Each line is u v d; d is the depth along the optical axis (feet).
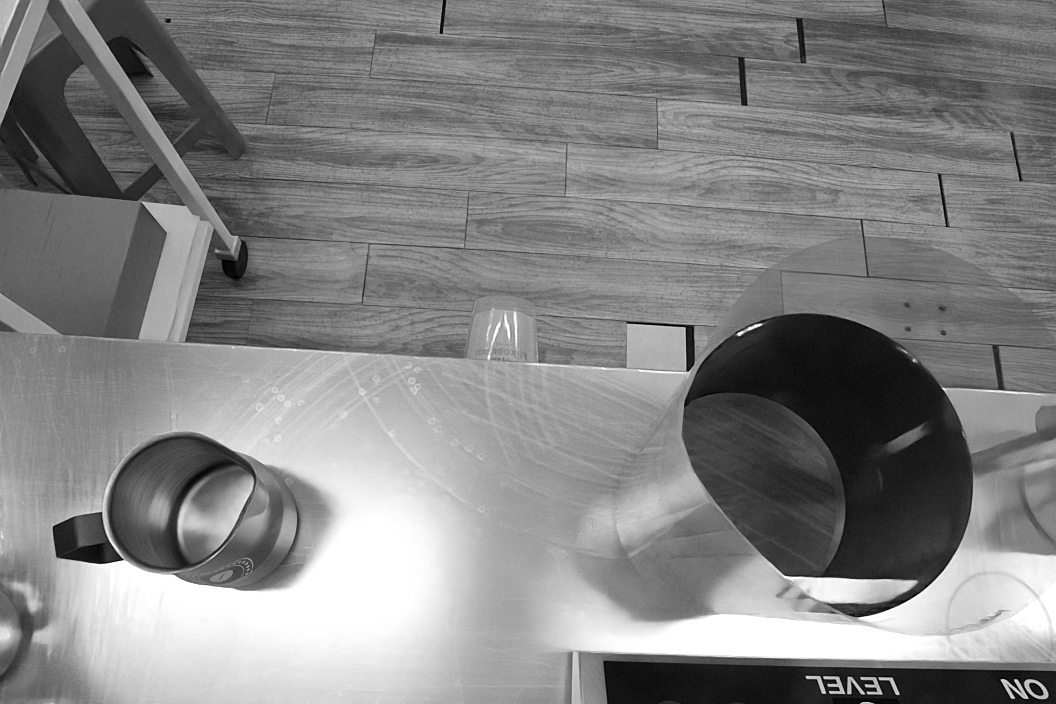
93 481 1.678
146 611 1.601
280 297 4.633
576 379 1.811
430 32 5.297
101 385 1.745
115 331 3.514
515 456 1.748
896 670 1.478
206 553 1.640
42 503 1.657
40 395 1.730
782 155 5.139
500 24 5.348
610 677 1.430
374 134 5.018
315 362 1.790
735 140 5.154
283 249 4.731
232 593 1.623
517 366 1.813
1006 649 1.670
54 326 3.408
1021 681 1.470
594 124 5.131
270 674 1.577
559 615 1.646
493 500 1.715
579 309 4.712
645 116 5.174
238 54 5.161
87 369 1.755
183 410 1.738
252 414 1.744
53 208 3.586
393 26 5.297
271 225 4.777
